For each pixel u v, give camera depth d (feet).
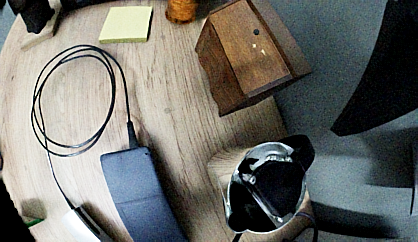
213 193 0.493
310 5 0.525
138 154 0.354
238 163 0.325
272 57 0.429
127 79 0.500
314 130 0.644
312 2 0.512
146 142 0.458
